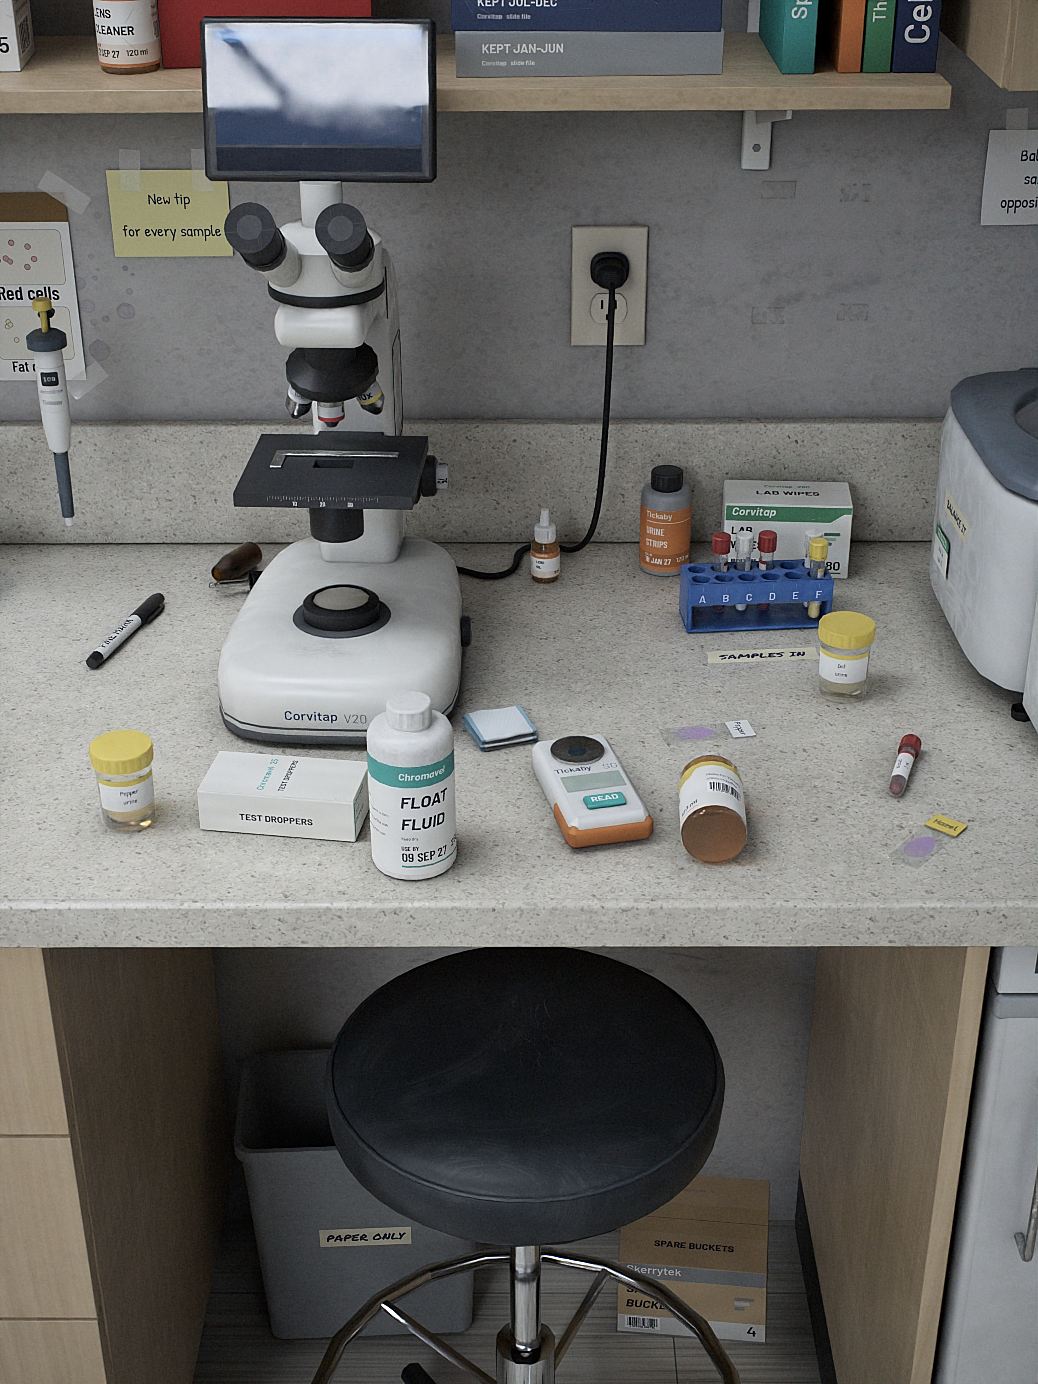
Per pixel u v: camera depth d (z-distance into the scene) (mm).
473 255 1800
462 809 1482
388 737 1351
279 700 1544
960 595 1669
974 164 1757
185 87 1493
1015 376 1733
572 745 1509
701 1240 2191
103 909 1373
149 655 1711
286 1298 2167
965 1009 1454
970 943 1382
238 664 1562
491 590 1824
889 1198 1736
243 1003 2217
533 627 1755
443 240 1793
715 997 2209
